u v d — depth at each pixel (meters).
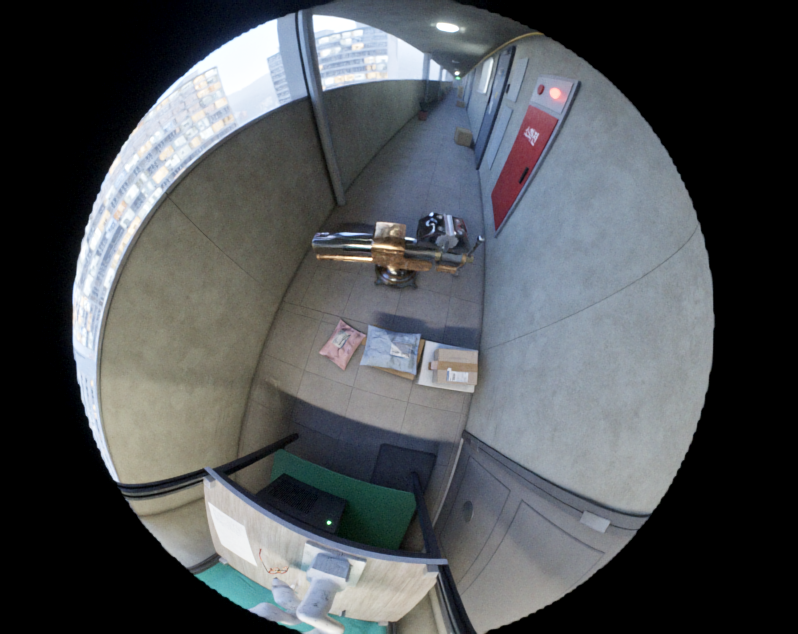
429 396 1.169
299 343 1.277
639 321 0.197
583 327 0.410
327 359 1.243
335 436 1.072
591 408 0.300
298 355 1.248
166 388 0.442
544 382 0.543
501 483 0.531
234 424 0.959
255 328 1.135
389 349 0.990
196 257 0.558
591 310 0.383
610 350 0.287
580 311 0.433
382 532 0.668
